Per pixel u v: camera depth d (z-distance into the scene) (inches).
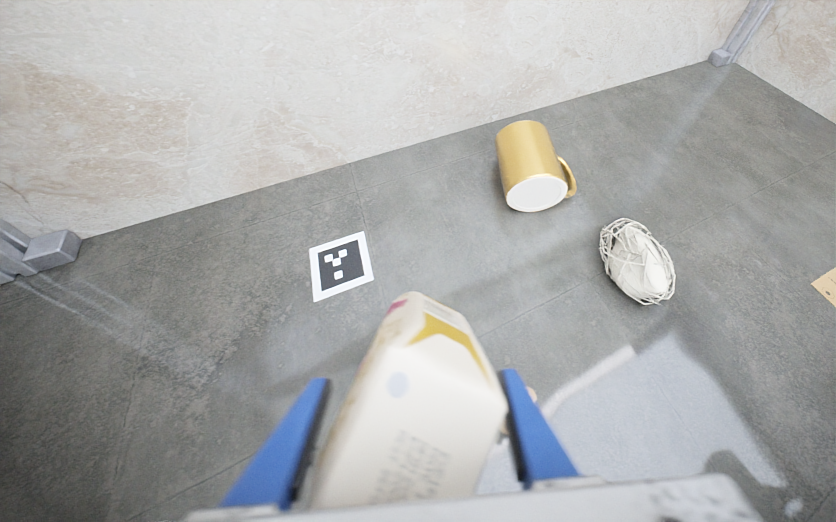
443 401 3.43
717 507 2.20
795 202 20.42
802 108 26.99
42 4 10.70
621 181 20.71
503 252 17.08
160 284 15.05
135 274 15.28
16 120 12.27
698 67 30.26
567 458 3.27
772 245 18.30
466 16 17.51
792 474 12.01
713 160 22.42
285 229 17.21
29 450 11.26
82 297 14.50
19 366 12.76
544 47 21.31
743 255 17.78
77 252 15.71
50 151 13.34
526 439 3.44
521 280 16.16
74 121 13.05
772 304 16.11
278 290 15.18
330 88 16.79
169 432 11.77
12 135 12.50
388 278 15.84
